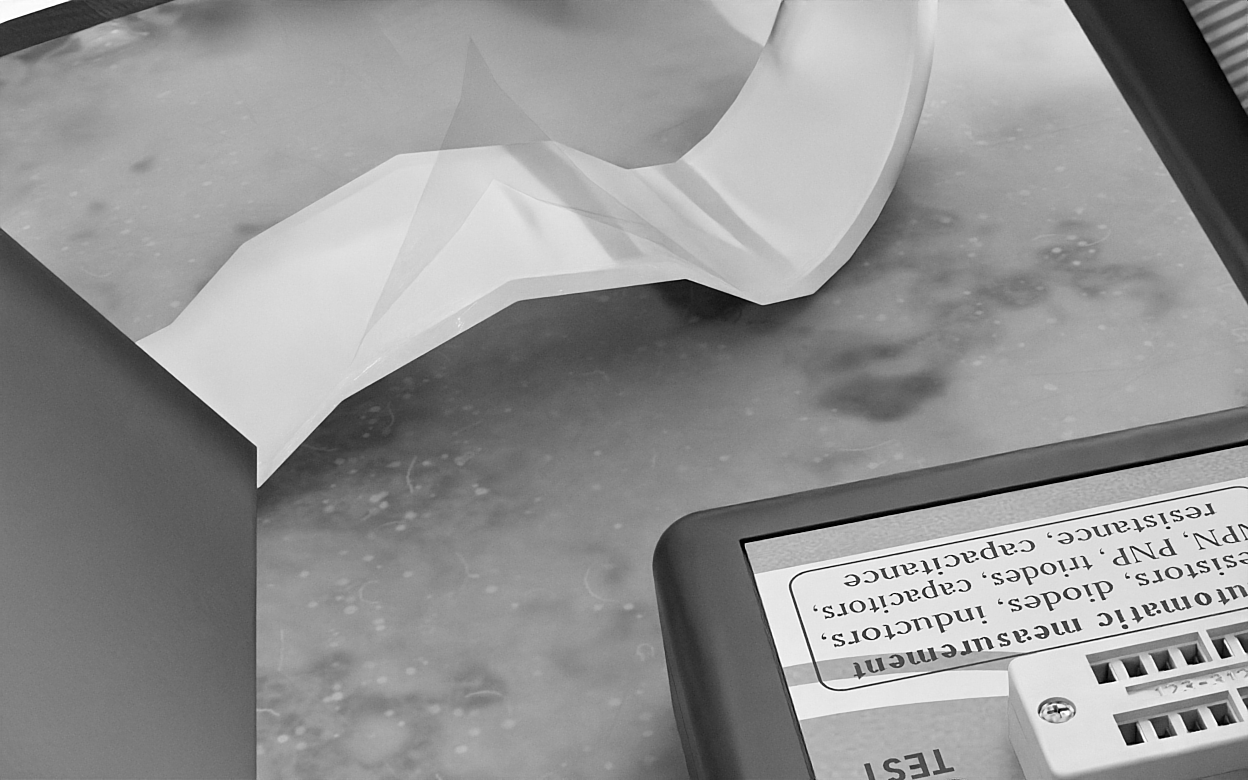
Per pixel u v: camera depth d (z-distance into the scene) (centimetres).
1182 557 22.2
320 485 29.0
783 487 27.9
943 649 21.6
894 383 29.3
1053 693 19.8
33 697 6.5
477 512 28.2
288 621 26.9
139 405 7.7
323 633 26.7
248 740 7.4
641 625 26.2
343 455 29.4
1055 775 19.0
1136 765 19.0
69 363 7.4
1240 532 22.4
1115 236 31.4
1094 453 23.6
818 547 23.0
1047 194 32.5
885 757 20.6
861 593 22.4
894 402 29.0
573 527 27.7
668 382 29.9
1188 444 23.5
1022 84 35.1
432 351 31.1
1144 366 29.0
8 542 6.7
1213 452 23.5
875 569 22.6
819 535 23.1
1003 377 29.1
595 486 28.3
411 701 25.6
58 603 6.8
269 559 27.9
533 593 26.8
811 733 20.9
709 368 30.0
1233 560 22.1
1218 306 29.8
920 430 28.5
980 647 21.6
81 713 6.7
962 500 23.3
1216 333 29.4
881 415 28.8
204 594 7.5
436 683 25.8
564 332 31.1
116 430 7.5
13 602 6.6
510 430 29.4
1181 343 29.3
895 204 32.7
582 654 25.9
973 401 28.8
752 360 30.1
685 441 28.8
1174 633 20.2
